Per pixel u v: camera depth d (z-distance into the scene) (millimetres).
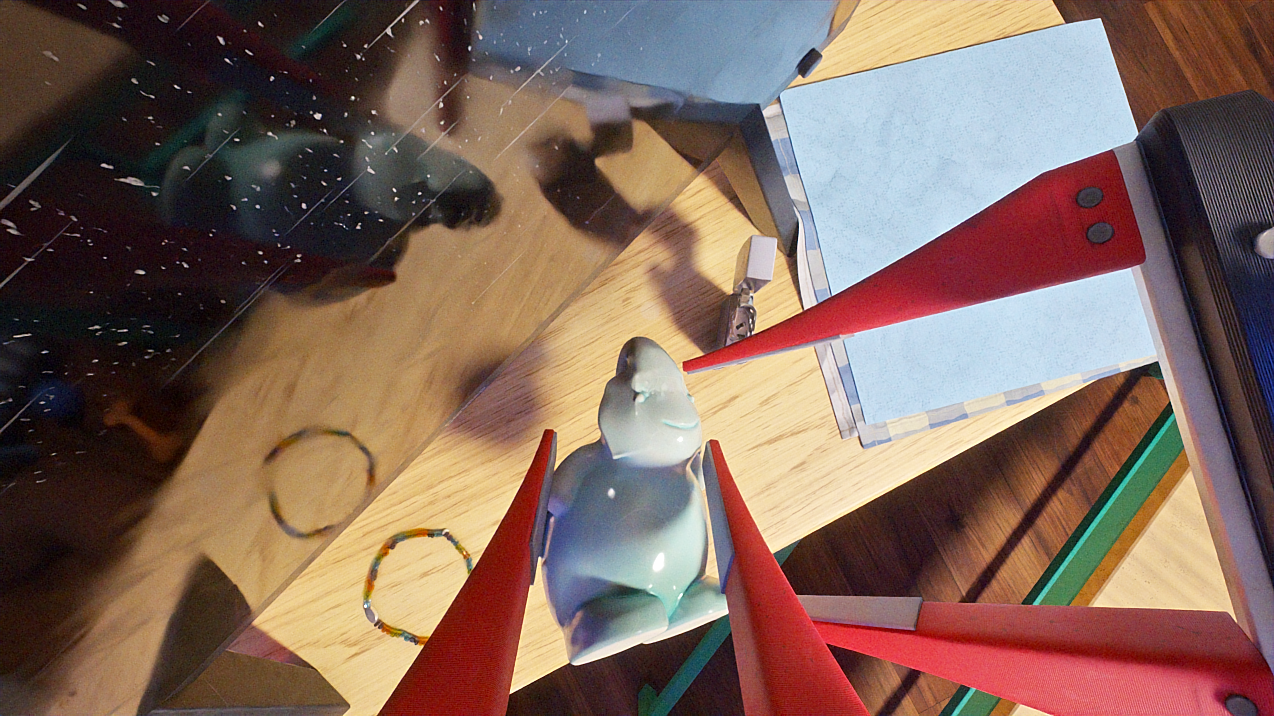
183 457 99
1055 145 319
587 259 218
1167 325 111
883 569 1090
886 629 144
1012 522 1096
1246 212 94
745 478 311
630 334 316
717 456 184
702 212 320
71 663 129
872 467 311
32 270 53
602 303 317
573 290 240
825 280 315
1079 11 1161
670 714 1073
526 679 304
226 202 65
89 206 53
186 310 73
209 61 51
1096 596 412
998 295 123
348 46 61
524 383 314
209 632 204
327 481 176
